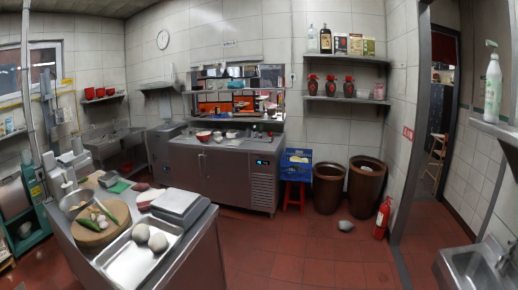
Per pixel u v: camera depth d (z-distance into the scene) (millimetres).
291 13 2192
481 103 1214
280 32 2314
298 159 2336
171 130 2691
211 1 2472
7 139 1156
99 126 2838
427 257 1319
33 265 1034
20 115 1352
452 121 1818
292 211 2413
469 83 1419
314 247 1812
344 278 1410
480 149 1251
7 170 1150
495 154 985
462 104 1606
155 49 2964
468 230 1302
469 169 1446
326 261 1624
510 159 283
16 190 1097
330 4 2025
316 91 2189
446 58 1677
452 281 375
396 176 1697
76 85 2286
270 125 2662
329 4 2029
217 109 2988
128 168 3032
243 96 7325
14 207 1043
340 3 1980
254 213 2415
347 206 2390
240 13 2401
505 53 711
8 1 699
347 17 2000
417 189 2475
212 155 2248
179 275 743
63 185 927
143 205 1026
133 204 1092
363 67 2093
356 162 2301
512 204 285
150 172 3478
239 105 6056
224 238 2004
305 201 2589
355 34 1842
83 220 711
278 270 1592
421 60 1170
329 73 2253
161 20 2795
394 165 1773
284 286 1429
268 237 2005
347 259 1599
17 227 1217
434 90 3430
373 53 1861
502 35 699
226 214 2404
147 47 3010
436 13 1527
